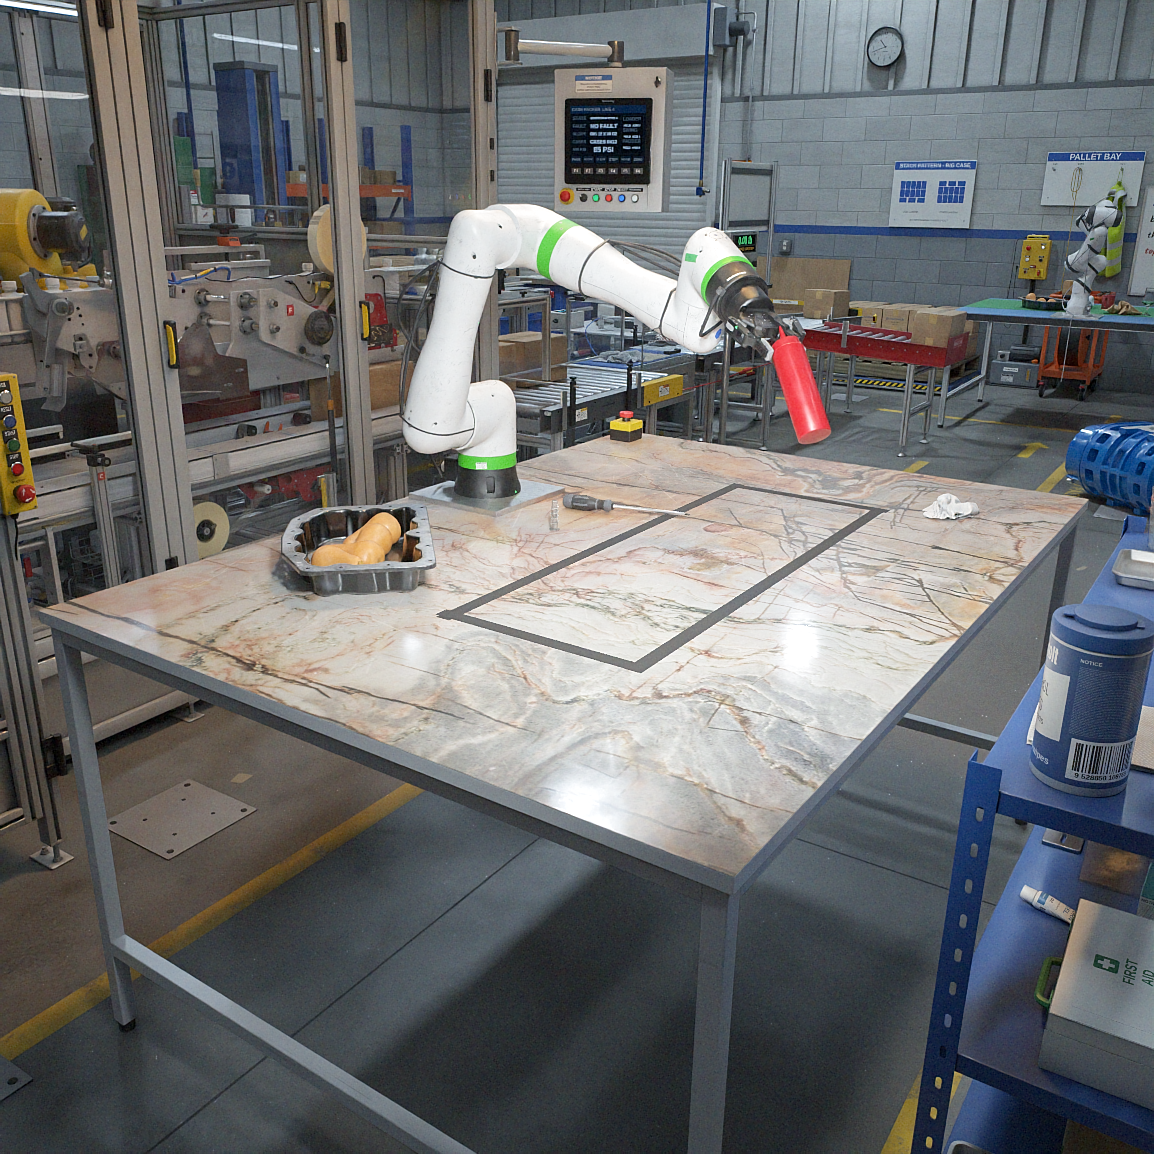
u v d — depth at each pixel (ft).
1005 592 6.470
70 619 5.840
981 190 30.908
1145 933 4.818
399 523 7.191
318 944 7.723
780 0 32.624
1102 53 28.490
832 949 7.723
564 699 4.969
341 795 9.630
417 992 7.268
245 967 7.487
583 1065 6.672
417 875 8.515
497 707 4.885
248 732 10.742
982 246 31.299
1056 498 8.392
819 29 32.235
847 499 8.308
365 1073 6.595
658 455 9.658
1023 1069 4.427
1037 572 15.572
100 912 6.610
